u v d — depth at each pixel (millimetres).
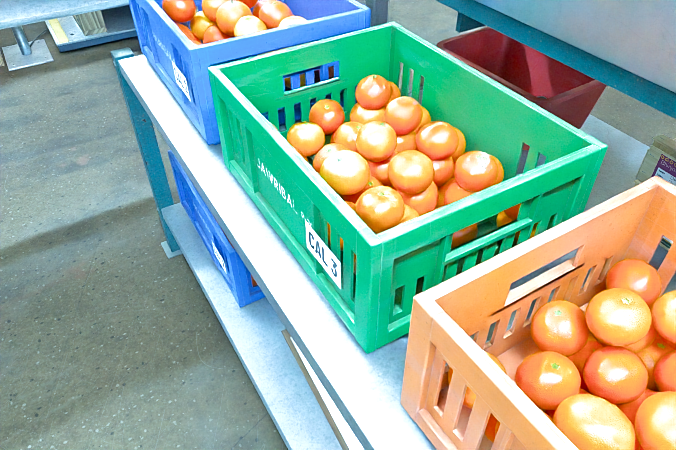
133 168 1805
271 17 954
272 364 1052
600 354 476
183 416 1146
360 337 574
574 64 722
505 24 801
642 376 461
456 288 436
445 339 410
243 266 1073
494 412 387
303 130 748
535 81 1593
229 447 1096
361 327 561
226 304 1163
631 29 612
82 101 2139
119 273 1453
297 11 1089
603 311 465
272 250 712
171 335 1301
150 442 1105
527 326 565
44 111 2084
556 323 501
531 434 356
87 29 2460
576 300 598
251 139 692
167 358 1253
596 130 1493
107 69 2342
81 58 2424
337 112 795
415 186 621
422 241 507
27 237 1560
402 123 715
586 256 540
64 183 1747
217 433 1118
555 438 342
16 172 1793
